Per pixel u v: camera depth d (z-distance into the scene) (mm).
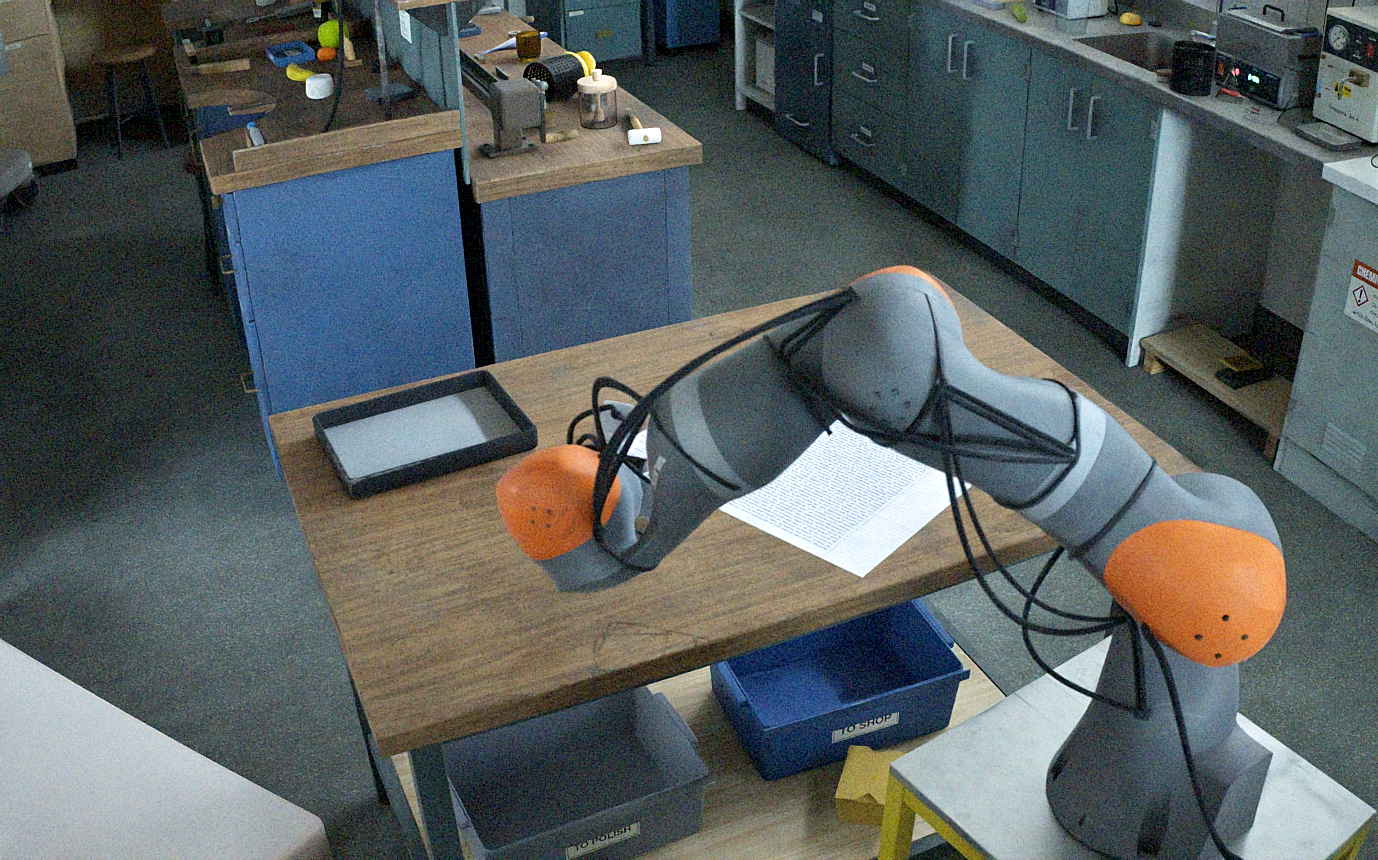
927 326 1216
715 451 1306
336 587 1720
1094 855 1447
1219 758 1368
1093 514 1260
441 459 1932
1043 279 4219
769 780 2274
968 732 1639
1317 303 3118
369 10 3868
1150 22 4074
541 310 3410
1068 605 2973
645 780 2284
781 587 1703
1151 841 1440
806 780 2278
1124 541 1254
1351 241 2962
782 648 2510
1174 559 1234
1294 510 3251
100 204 5410
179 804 2287
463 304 3303
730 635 1625
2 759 2366
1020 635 2891
